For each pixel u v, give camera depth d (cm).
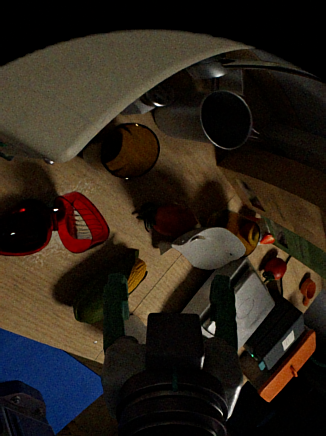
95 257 43.2
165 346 15.2
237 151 39.4
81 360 187.6
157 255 49.7
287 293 88.4
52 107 6.2
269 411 436.7
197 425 14.2
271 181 34.5
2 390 63.4
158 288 55.3
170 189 41.3
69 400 84.5
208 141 28.1
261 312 66.3
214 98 26.2
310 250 50.3
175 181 40.6
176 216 39.5
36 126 6.6
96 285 42.3
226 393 16.9
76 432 217.4
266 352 74.1
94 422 245.0
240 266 53.7
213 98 26.3
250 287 56.5
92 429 250.9
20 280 38.2
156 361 15.2
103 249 43.0
